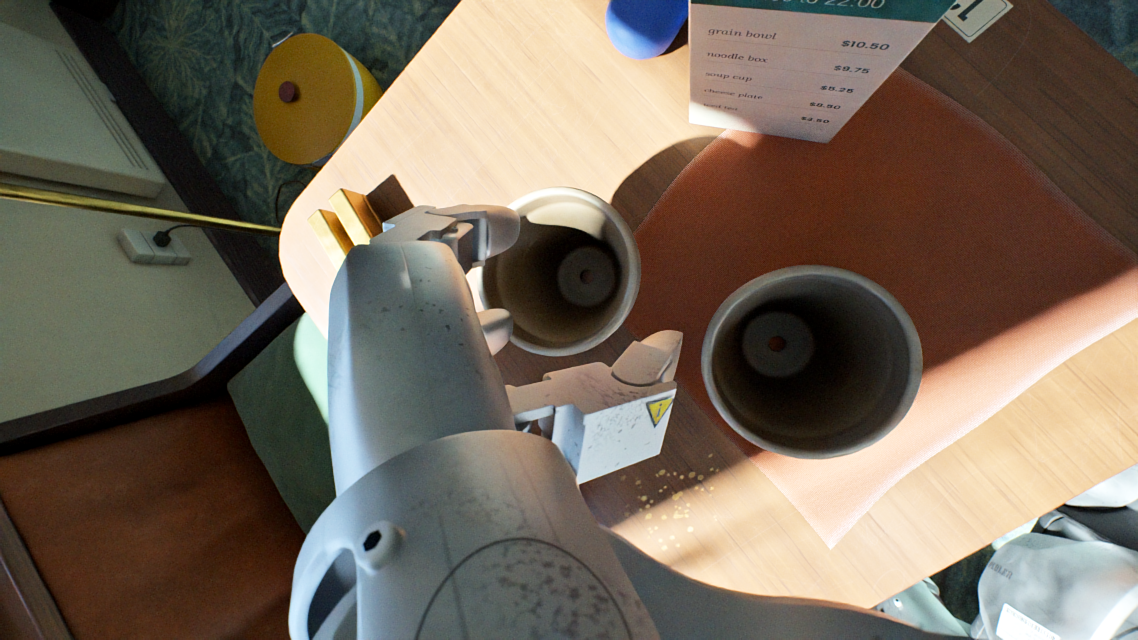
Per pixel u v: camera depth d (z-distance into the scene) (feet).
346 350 0.316
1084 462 0.974
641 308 1.228
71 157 3.397
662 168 1.200
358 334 0.318
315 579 0.229
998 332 1.005
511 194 1.325
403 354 0.315
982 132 0.998
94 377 2.789
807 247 1.107
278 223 4.620
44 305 2.847
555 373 0.437
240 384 2.524
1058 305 0.973
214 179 4.888
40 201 2.148
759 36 0.729
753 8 0.665
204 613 2.010
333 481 2.253
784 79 0.841
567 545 0.208
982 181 1.002
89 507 2.004
